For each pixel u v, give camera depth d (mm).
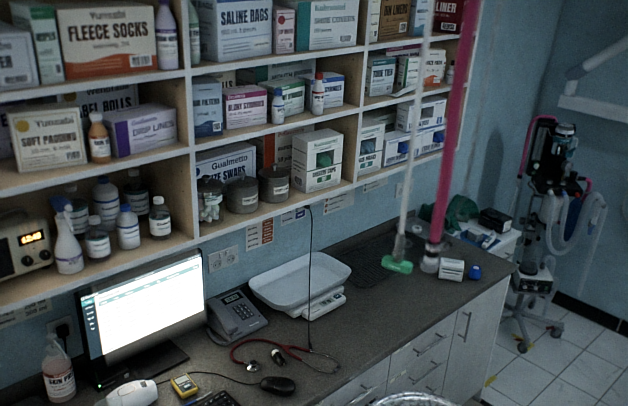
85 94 1563
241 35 1654
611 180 3641
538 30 3468
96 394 1925
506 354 3639
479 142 3463
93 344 1884
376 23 2027
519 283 3511
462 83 1041
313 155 2061
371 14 1992
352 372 2083
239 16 1625
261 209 1976
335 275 2568
